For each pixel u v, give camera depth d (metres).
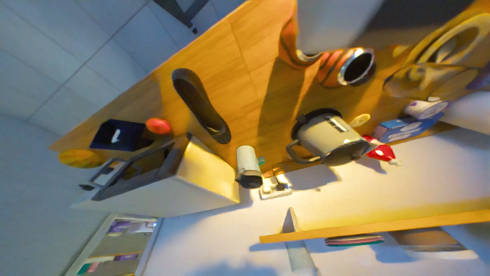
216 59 0.255
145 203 0.402
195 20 0.629
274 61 0.267
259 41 0.238
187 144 0.355
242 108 0.355
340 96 0.353
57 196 0.988
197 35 0.675
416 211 0.367
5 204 0.794
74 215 1.029
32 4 0.546
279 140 0.490
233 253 0.497
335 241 0.289
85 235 1.043
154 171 0.280
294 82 0.308
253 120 0.395
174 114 0.351
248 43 0.239
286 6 0.205
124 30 0.635
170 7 0.371
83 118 1.014
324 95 0.345
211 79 0.285
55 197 0.977
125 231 1.740
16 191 0.843
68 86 0.817
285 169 0.652
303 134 0.398
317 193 0.518
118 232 1.495
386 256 0.334
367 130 0.489
